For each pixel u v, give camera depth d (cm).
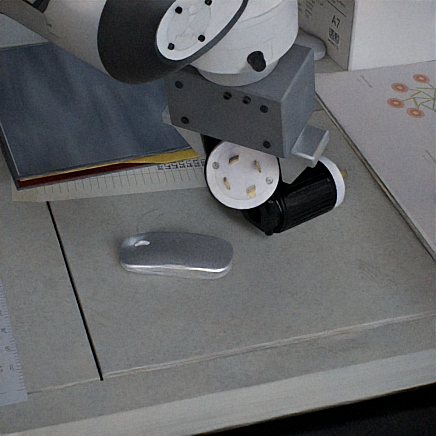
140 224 108.4
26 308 97.0
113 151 116.6
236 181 80.8
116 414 86.4
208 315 96.8
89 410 86.5
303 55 73.1
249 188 80.7
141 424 88.0
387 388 95.0
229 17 60.4
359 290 100.3
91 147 116.9
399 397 97.0
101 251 104.4
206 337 94.3
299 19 148.2
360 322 96.5
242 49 67.2
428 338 94.9
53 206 110.7
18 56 129.8
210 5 58.3
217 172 80.6
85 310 97.0
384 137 122.6
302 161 76.8
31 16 59.7
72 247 104.9
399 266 103.6
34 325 95.1
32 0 58.7
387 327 96.0
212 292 99.6
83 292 99.1
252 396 90.1
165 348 93.0
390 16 134.5
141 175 115.9
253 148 76.1
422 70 137.0
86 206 110.8
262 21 65.9
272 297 99.2
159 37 56.9
